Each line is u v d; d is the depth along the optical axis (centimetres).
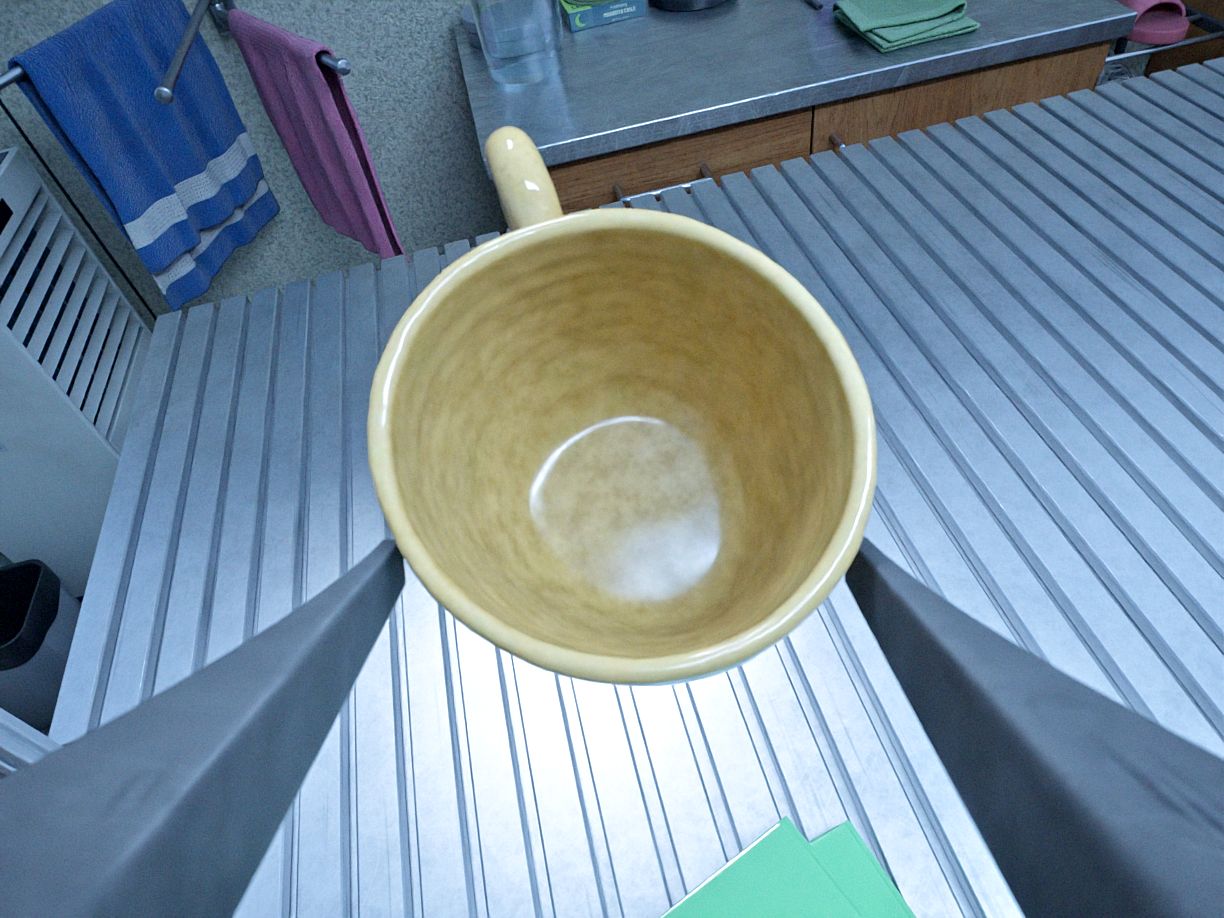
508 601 16.4
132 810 7.6
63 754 8.5
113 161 112.4
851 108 111.5
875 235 79.1
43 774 8.1
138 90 114.6
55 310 128.3
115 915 6.7
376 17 135.1
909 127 115.6
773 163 115.1
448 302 15.6
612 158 109.3
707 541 20.1
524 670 51.9
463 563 16.0
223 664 10.5
